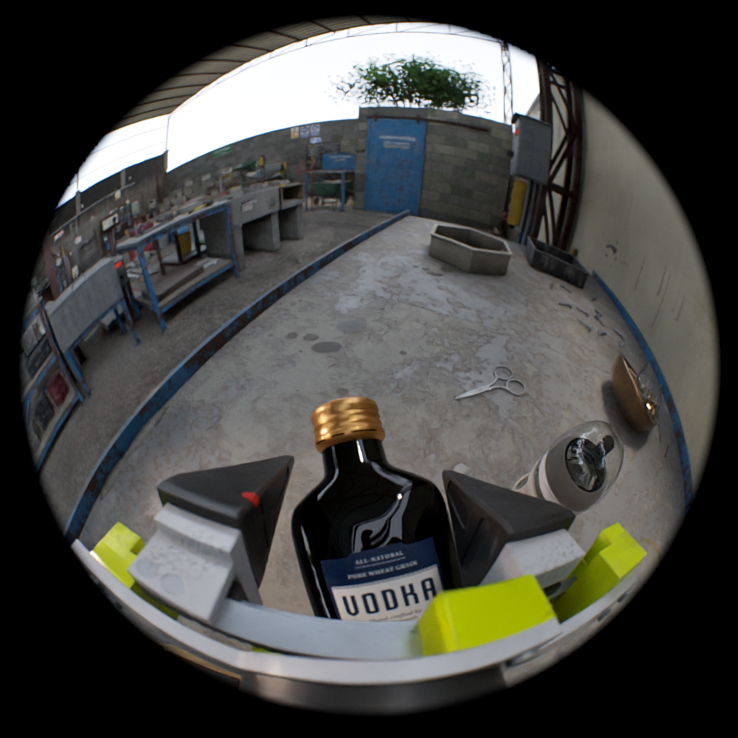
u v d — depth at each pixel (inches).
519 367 14.19
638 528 5.62
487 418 11.50
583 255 40.61
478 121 111.31
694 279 7.31
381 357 14.20
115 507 6.17
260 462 3.59
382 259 24.49
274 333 15.35
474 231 28.37
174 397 11.28
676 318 11.93
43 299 26.08
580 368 14.49
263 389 12.17
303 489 8.84
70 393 38.09
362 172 170.11
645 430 9.09
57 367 48.92
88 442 34.64
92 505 5.44
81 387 46.08
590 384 13.38
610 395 12.67
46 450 22.53
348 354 14.25
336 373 13.20
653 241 14.65
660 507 5.72
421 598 2.66
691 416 7.97
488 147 123.38
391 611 2.54
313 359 13.85
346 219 163.35
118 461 7.75
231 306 77.17
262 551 2.52
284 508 8.21
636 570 3.69
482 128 113.21
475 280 22.59
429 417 11.50
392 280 21.08
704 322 6.50
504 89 115.71
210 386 12.05
